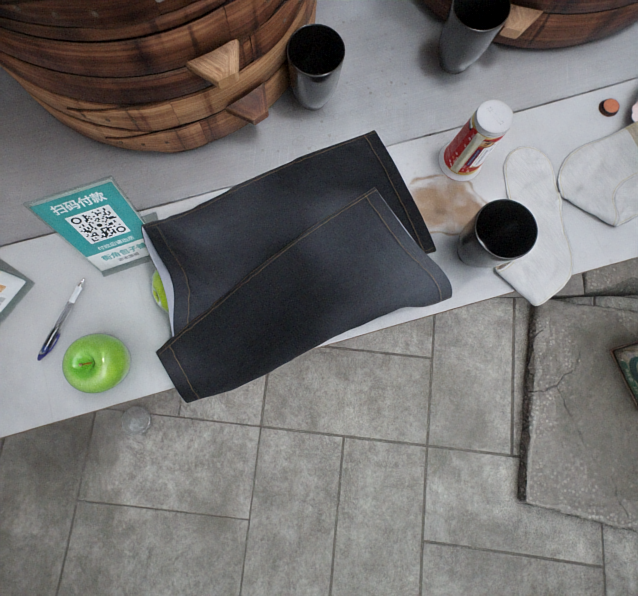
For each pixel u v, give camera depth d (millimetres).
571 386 1263
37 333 567
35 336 566
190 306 517
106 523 1235
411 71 637
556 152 616
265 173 604
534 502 1206
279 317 559
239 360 549
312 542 1226
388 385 1307
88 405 550
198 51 442
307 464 1264
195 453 1270
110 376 495
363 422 1287
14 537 1229
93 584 1207
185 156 612
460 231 594
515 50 644
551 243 588
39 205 443
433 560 1218
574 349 1283
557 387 1262
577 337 1289
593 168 609
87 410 549
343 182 603
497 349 1327
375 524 1235
